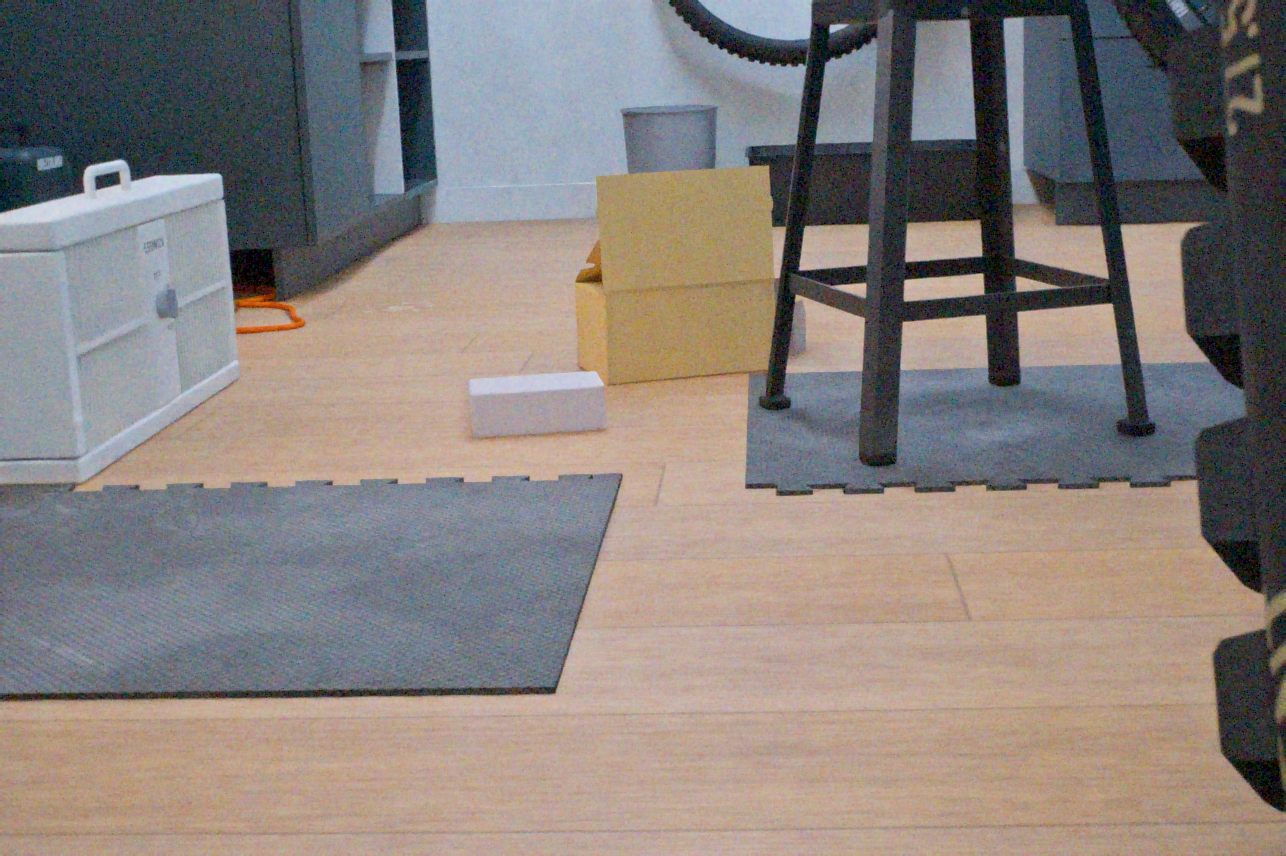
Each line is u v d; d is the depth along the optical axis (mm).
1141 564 1473
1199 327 207
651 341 2332
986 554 1519
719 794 1061
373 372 2487
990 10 1804
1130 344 1889
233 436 2108
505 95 4473
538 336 2734
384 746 1154
